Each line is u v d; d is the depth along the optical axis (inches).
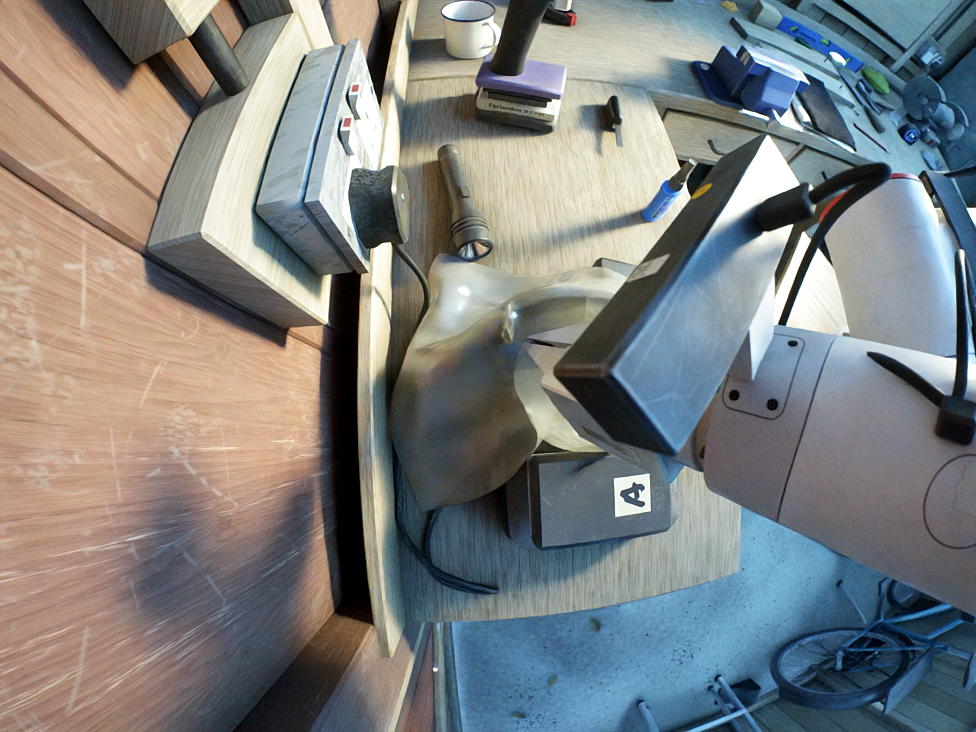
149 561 3.97
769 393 3.78
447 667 35.61
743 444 3.99
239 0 4.97
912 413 2.17
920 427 2.04
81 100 2.38
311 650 8.23
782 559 44.68
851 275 5.25
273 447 8.97
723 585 44.21
